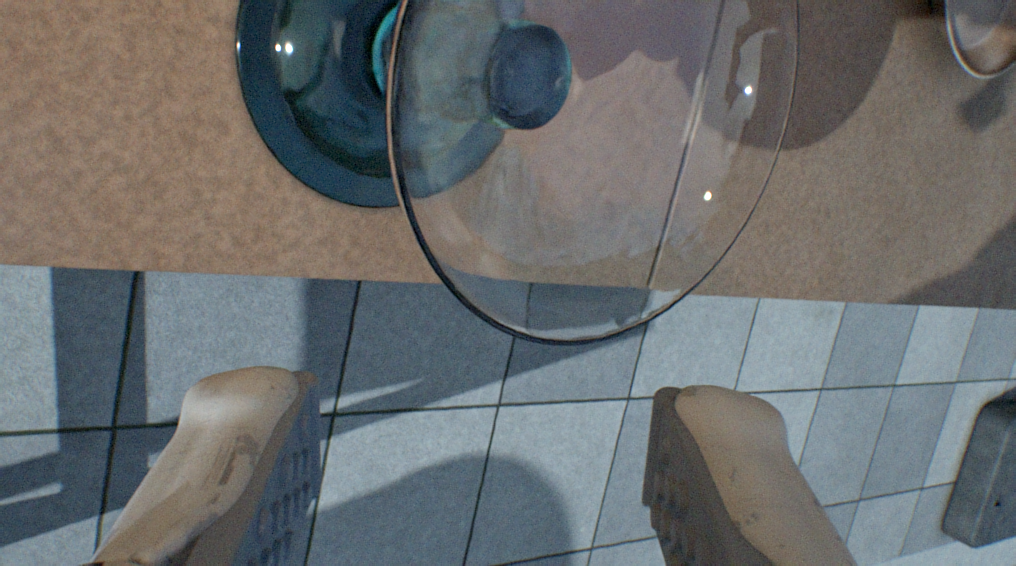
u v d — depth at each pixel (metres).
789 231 0.618
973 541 2.582
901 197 0.684
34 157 0.342
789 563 0.077
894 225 0.689
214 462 0.086
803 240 0.630
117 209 0.364
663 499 0.101
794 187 0.608
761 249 0.607
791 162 0.599
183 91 0.366
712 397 0.101
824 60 0.589
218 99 0.375
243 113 0.382
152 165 0.367
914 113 0.664
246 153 0.387
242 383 0.099
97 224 0.361
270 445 0.091
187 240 0.383
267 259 0.406
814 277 0.650
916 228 0.708
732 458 0.091
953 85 0.683
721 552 0.080
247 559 0.079
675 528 0.093
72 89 0.343
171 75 0.362
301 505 0.098
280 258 0.410
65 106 0.343
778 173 0.594
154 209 0.372
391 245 0.441
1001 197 0.772
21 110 0.335
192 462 0.086
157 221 0.374
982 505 2.561
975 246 0.769
